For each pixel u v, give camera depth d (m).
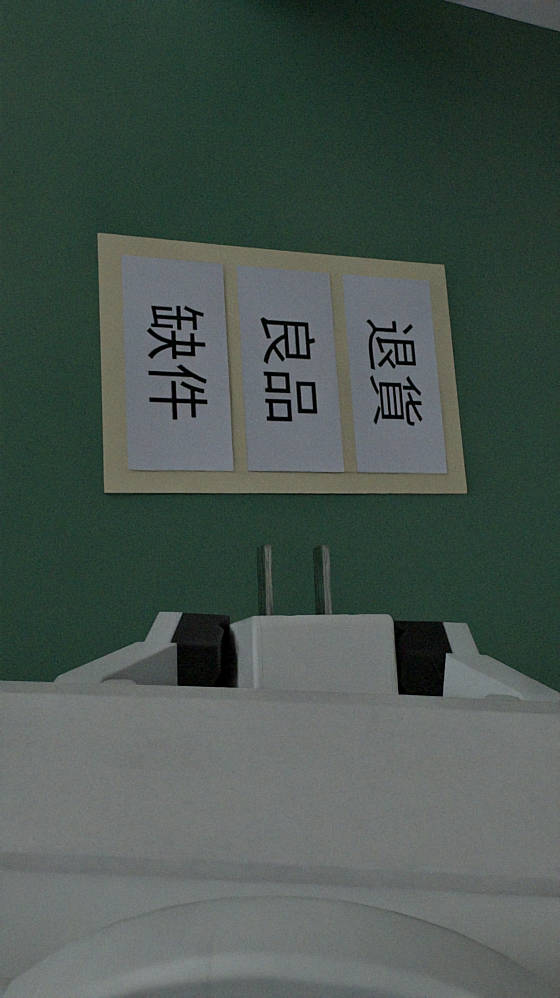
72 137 0.227
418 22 0.269
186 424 0.218
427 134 0.261
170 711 0.113
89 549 0.206
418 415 0.239
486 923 0.082
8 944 0.078
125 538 0.209
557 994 0.064
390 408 0.237
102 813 0.093
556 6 0.288
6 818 0.092
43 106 0.226
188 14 0.245
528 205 0.267
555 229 0.268
